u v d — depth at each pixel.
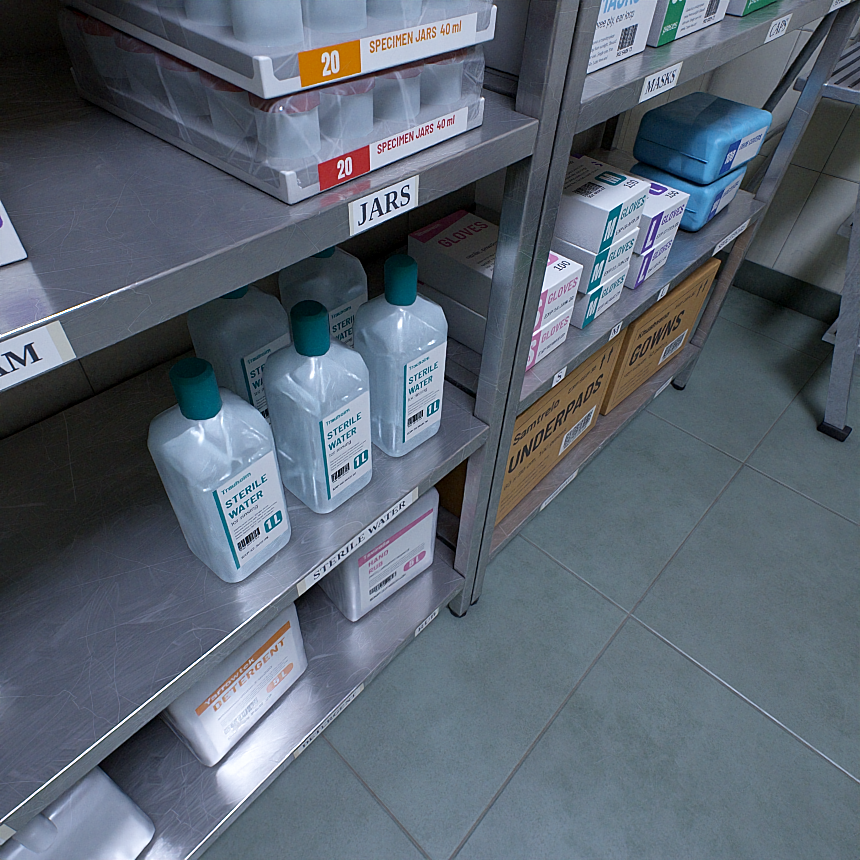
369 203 0.438
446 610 1.199
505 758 1.021
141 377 0.847
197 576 0.638
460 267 0.855
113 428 0.778
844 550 1.345
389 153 0.454
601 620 1.200
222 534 0.570
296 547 0.667
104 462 0.739
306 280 0.698
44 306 0.320
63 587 0.624
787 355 1.822
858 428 1.616
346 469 0.672
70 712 0.543
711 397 1.677
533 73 0.528
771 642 1.187
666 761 1.031
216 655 0.594
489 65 0.635
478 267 0.842
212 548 0.586
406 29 0.411
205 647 0.586
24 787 0.503
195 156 0.454
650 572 1.281
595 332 0.968
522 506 1.197
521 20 0.591
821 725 1.086
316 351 0.576
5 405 0.756
